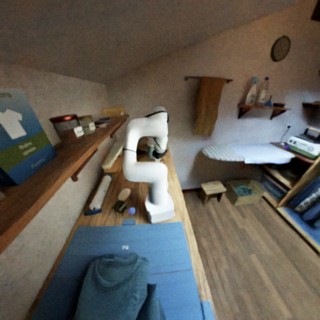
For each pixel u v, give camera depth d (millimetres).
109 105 1026
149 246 416
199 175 1655
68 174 264
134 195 656
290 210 1300
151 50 654
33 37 229
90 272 293
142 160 903
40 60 307
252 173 1773
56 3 189
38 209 178
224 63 914
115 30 347
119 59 586
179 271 347
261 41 829
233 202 1542
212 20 546
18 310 229
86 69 515
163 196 485
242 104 1087
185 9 381
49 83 386
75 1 203
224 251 1066
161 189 453
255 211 1450
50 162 297
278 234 1157
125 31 375
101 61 512
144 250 403
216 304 737
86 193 617
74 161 301
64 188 455
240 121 1247
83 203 579
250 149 1207
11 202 172
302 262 905
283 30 789
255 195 1433
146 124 448
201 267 354
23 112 229
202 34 701
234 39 816
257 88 1051
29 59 281
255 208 1491
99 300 237
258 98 1026
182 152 1411
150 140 706
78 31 280
